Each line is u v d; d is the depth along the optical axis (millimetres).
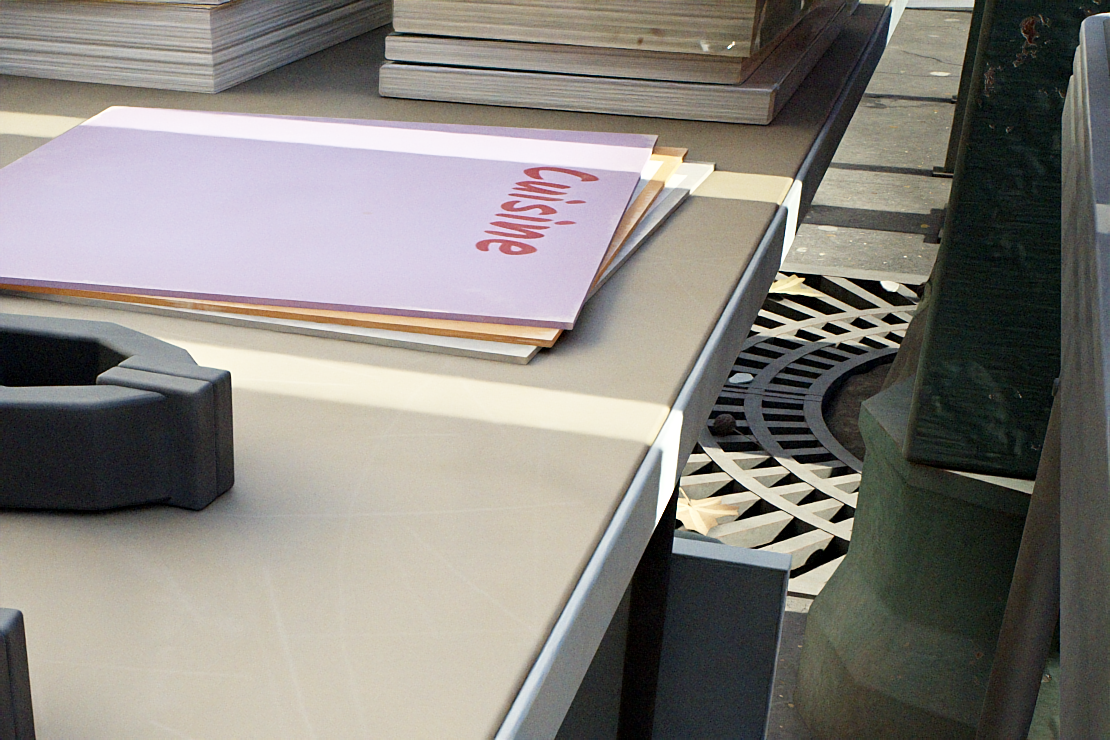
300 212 409
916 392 1325
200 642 234
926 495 1365
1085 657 272
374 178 437
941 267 1275
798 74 543
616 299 364
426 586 249
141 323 352
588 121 513
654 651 1021
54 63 570
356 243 386
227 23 551
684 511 1984
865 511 1493
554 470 285
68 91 556
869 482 1482
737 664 1036
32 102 541
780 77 515
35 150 466
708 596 1013
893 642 1433
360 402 313
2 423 263
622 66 514
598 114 521
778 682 1656
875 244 2947
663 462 298
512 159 453
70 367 292
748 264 389
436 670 227
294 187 430
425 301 349
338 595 246
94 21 557
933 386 1316
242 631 237
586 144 468
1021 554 755
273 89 556
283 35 587
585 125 508
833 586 1544
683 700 1068
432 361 331
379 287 358
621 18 504
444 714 218
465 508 272
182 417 264
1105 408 310
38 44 570
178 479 270
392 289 356
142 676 226
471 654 231
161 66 555
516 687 224
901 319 2593
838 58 596
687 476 2081
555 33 514
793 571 1924
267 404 312
